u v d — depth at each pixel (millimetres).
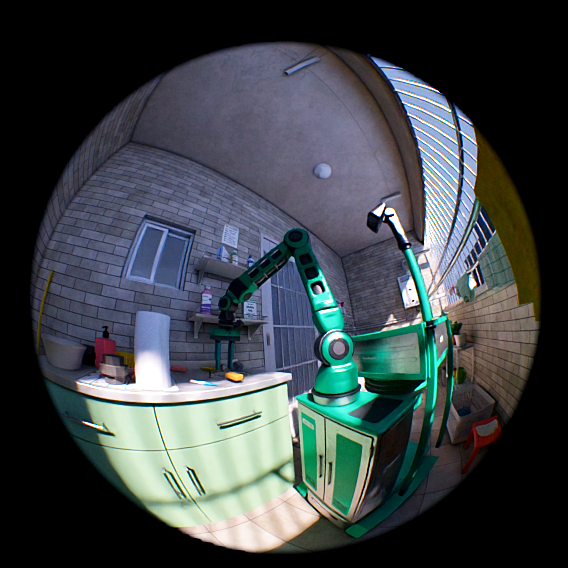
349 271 3171
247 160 1184
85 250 332
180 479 176
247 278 620
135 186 589
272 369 1213
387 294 2539
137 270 675
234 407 447
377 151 991
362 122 693
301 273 573
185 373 603
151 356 310
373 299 2723
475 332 662
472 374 586
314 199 1800
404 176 1210
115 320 483
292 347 1475
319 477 296
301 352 1540
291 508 266
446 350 406
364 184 1491
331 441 317
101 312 418
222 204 1230
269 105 603
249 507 223
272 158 1198
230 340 616
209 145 906
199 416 349
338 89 379
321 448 347
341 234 2546
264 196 1709
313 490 300
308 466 380
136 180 586
